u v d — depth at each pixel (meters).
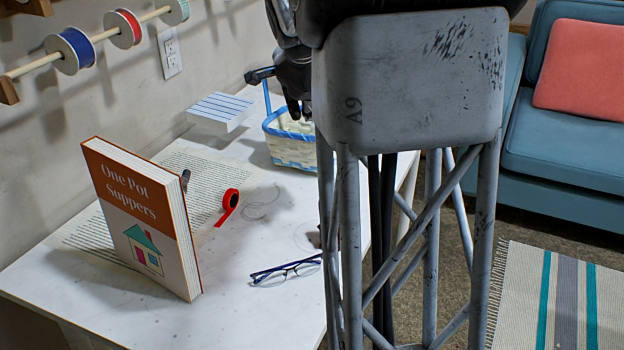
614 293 1.832
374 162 0.274
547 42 2.185
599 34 2.006
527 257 1.983
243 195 1.088
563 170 1.822
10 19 0.815
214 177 1.143
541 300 1.803
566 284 1.867
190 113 1.219
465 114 0.232
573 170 1.807
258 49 1.596
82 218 1.022
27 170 0.916
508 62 2.123
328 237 0.321
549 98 2.085
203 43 1.316
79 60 0.829
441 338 0.345
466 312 0.296
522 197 1.988
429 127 0.232
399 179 1.141
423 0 0.213
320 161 0.314
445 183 0.251
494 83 0.230
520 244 2.045
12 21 0.819
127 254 0.892
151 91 1.174
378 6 0.214
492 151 0.244
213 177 1.143
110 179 0.777
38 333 1.039
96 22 0.977
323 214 0.327
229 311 0.828
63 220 1.025
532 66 2.261
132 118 1.137
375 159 0.274
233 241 0.968
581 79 2.026
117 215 0.831
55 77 0.921
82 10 0.940
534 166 1.862
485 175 0.250
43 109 0.915
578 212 1.921
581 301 1.800
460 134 0.236
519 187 1.970
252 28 1.529
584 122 2.054
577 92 2.036
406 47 0.217
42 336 1.052
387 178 0.286
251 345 0.774
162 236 0.770
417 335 1.681
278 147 1.124
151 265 0.853
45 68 0.897
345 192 0.240
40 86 0.897
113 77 1.053
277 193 1.096
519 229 2.129
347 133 0.230
